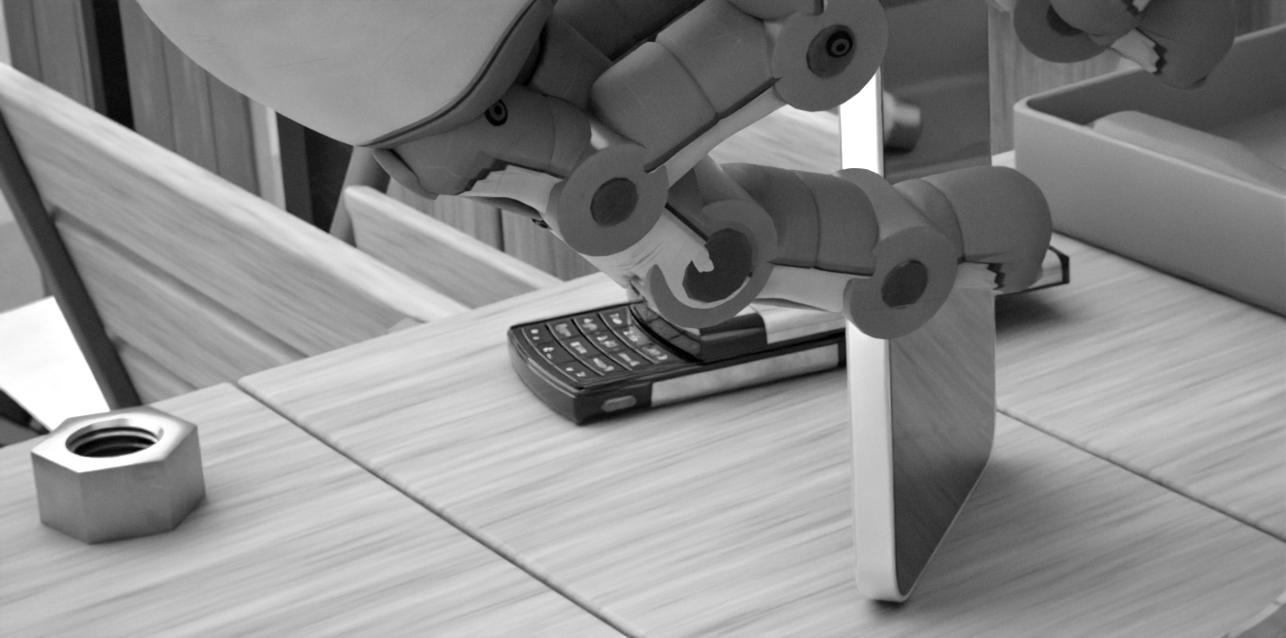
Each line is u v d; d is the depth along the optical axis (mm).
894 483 549
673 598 572
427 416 662
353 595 582
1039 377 662
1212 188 691
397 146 366
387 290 836
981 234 429
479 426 655
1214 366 662
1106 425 636
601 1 394
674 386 656
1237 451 619
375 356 697
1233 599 558
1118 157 716
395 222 1177
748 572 581
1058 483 610
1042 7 462
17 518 625
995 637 550
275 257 893
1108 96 765
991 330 611
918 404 561
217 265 947
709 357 657
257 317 943
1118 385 655
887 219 422
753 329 660
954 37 565
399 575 589
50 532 617
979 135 589
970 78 579
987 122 595
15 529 620
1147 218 713
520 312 718
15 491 638
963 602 564
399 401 671
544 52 376
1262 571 568
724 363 660
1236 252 690
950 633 552
